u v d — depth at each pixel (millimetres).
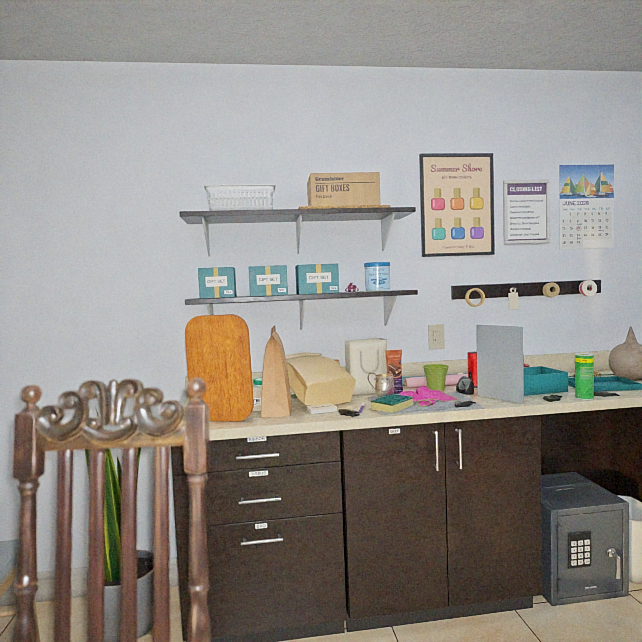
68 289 2193
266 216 2096
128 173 2194
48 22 1826
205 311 2278
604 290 2538
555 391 2085
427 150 2366
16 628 907
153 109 2190
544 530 2106
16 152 2128
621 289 2550
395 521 1895
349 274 2356
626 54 2284
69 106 2143
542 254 2479
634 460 2444
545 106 2430
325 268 2164
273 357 1905
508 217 2436
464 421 1905
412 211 2131
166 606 922
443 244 2402
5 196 2134
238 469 1811
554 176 2460
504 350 1977
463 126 2382
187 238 2246
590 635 1905
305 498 1842
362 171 2331
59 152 2150
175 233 2238
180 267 2250
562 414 2520
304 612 1871
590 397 1949
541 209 2456
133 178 2198
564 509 2058
